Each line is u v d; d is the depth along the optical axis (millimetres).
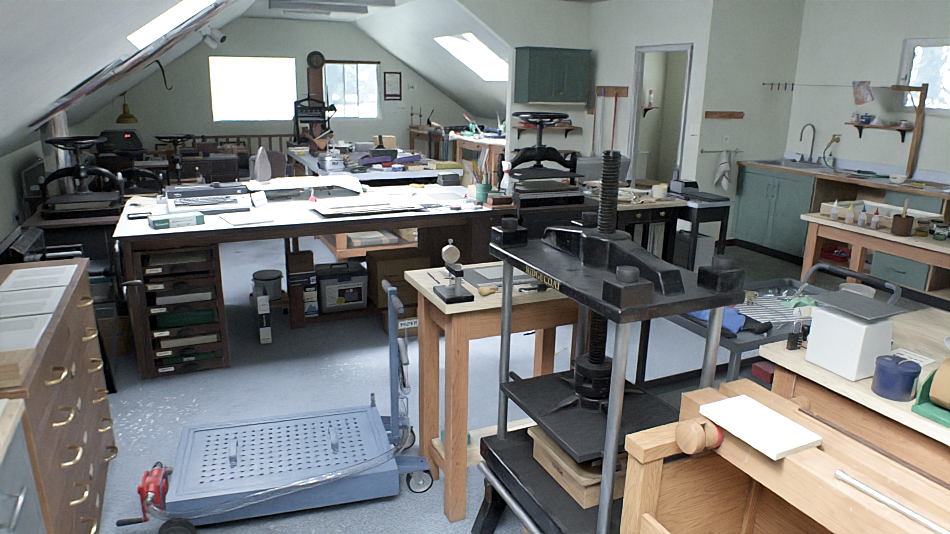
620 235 1754
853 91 5421
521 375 3587
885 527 1082
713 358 1651
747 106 6299
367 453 2472
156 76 9494
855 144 5955
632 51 6900
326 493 2304
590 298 1535
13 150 4951
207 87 9836
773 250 6250
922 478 1186
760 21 6093
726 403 1458
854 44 5849
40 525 1445
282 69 10252
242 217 3534
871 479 1231
